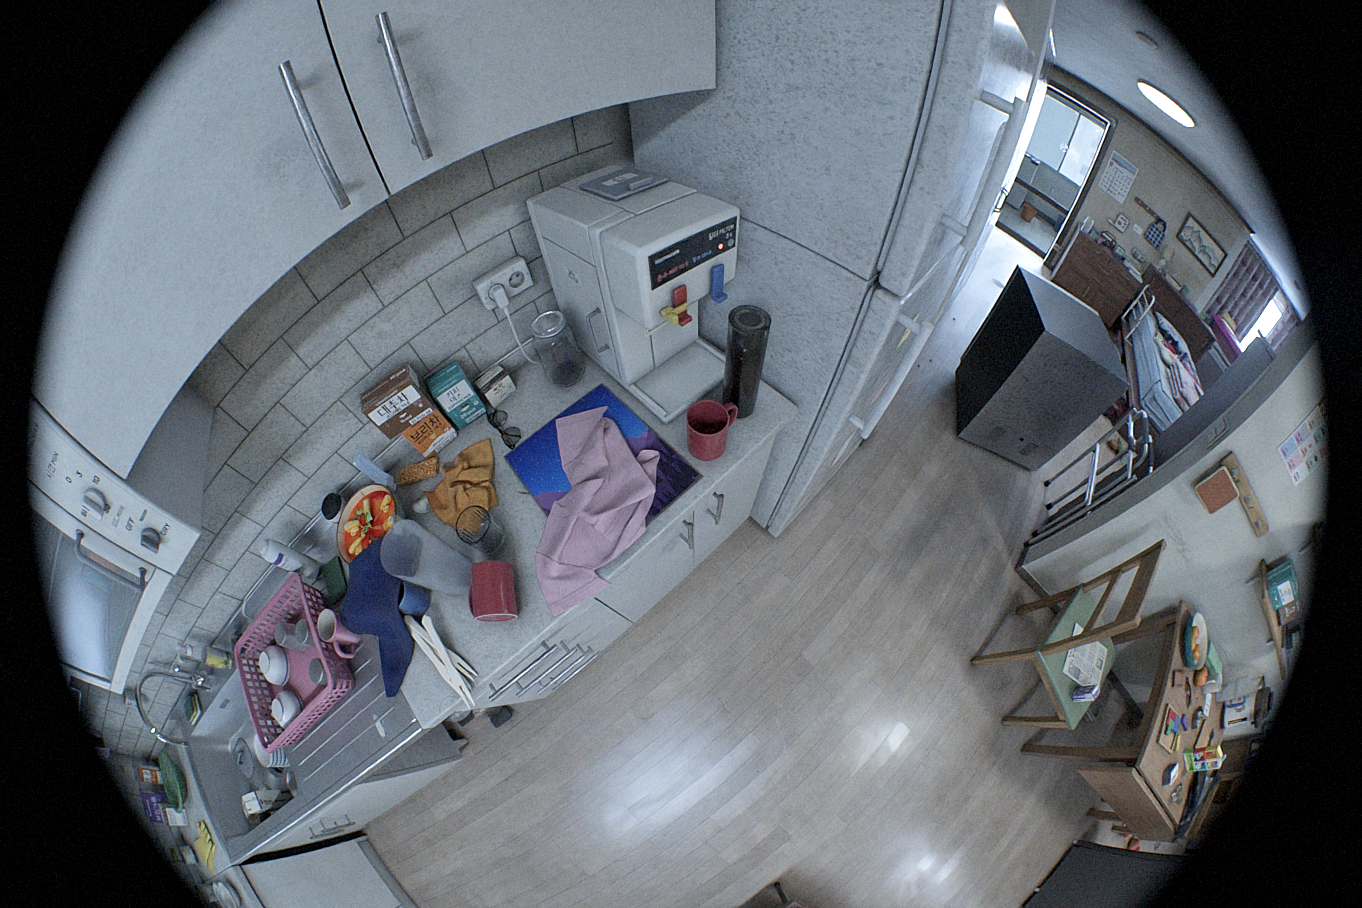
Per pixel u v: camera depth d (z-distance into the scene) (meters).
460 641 0.620
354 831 0.795
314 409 0.574
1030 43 0.261
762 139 0.484
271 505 0.573
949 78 0.226
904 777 1.025
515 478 0.789
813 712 1.213
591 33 0.269
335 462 0.680
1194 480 0.463
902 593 1.410
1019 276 1.268
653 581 1.092
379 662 0.588
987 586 1.374
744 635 1.382
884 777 1.040
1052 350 1.080
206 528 0.426
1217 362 1.273
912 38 0.214
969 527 1.522
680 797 1.077
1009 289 1.369
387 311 0.596
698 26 0.324
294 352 0.478
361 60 0.145
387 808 0.856
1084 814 0.625
